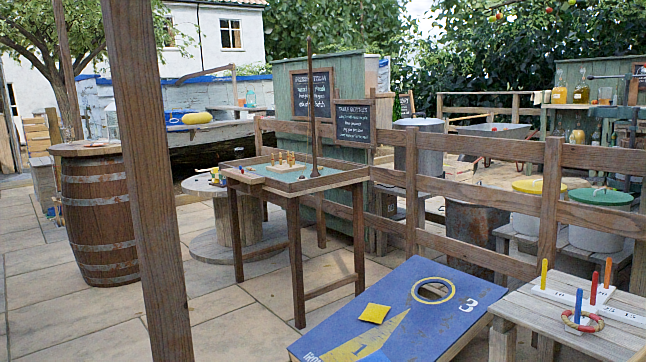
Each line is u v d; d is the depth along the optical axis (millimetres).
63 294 2714
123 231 2686
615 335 1351
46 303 2605
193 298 2596
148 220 771
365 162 2948
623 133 2964
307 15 24168
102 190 2605
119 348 2118
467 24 18974
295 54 22786
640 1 6837
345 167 2431
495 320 1545
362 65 2807
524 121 7800
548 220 1820
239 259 2723
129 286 2780
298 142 3571
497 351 1566
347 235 3532
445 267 2227
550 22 18734
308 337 1971
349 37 23115
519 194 1925
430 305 1984
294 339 2125
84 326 2328
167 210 790
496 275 2298
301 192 2038
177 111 4853
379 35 27243
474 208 2460
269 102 6978
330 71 3053
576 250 1955
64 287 2812
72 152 2511
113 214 2640
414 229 2464
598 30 7408
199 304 2513
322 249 3257
